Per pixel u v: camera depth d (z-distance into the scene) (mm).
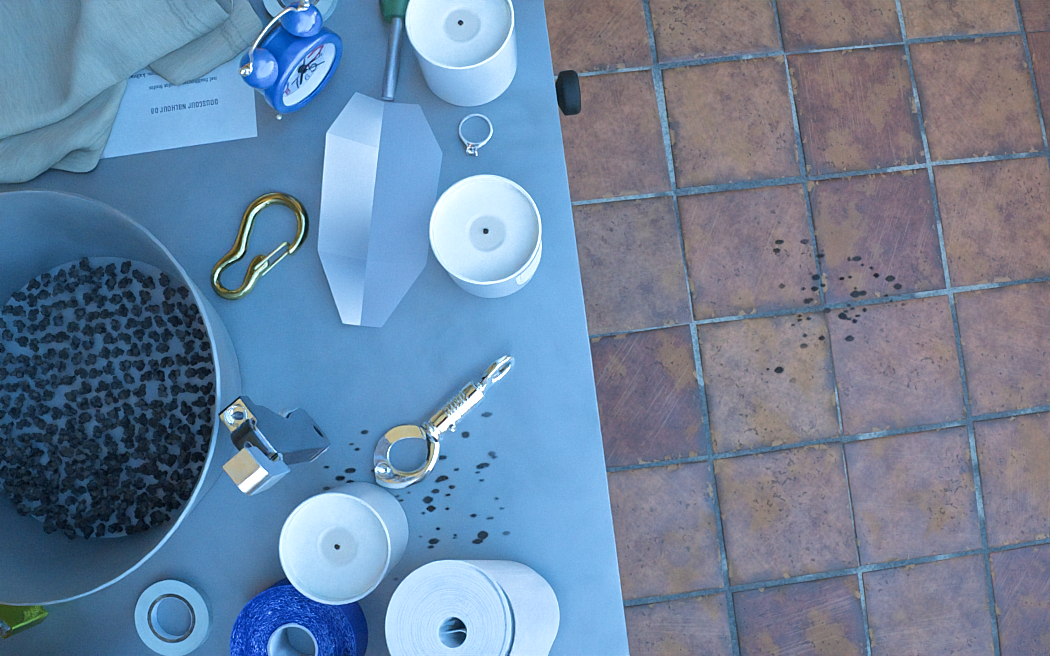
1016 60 1461
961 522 1411
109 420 553
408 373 568
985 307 1434
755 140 1452
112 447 545
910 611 1402
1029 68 1462
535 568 560
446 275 572
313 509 503
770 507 1413
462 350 569
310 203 576
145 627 550
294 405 567
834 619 1402
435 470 564
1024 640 1398
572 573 560
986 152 1451
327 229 549
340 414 567
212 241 574
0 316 565
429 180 574
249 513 563
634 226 1443
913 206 1445
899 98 1457
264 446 440
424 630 457
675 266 1439
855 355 1429
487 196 515
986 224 1443
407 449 565
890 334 1431
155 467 546
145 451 548
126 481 552
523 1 584
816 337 1431
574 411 567
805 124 1454
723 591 1407
